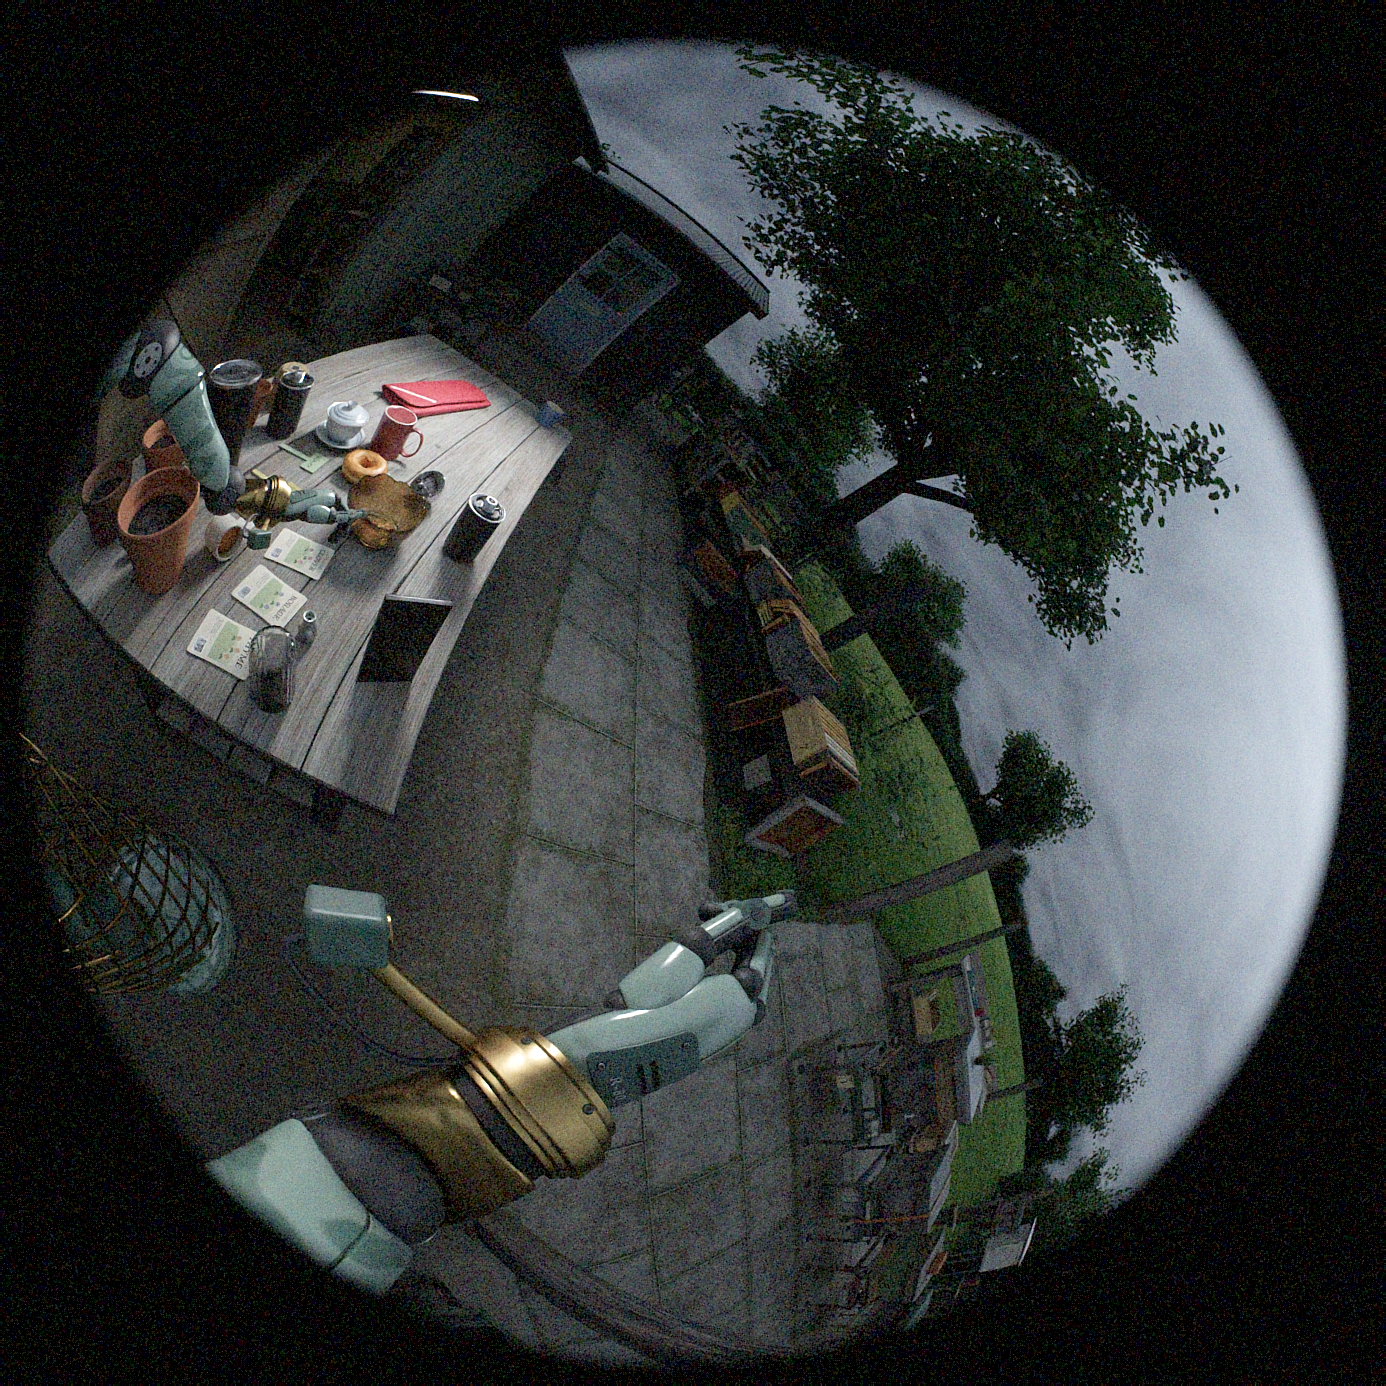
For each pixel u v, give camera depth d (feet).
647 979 0.416
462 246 5.332
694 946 0.462
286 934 1.942
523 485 3.182
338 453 1.690
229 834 1.871
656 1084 0.340
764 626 10.736
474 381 3.360
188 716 1.456
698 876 6.378
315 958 0.206
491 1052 0.277
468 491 2.580
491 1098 0.232
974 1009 7.750
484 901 3.667
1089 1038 41.415
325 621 1.408
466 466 2.678
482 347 9.686
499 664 5.348
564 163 3.734
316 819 2.674
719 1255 1.938
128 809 0.937
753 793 8.932
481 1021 2.893
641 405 22.453
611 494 11.090
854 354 16.860
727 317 12.109
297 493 0.959
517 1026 3.121
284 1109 0.873
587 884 4.771
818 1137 4.685
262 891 1.937
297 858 2.361
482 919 3.542
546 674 5.971
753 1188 3.217
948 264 5.691
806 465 58.087
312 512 1.033
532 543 7.150
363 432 1.837
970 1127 10.250
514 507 2.939
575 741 5.818
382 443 1.886
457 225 4.160
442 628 1.964
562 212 7.334
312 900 0.226
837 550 53.969
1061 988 64.371
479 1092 0.239
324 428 1.586
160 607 0.646
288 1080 1.123
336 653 1.413
